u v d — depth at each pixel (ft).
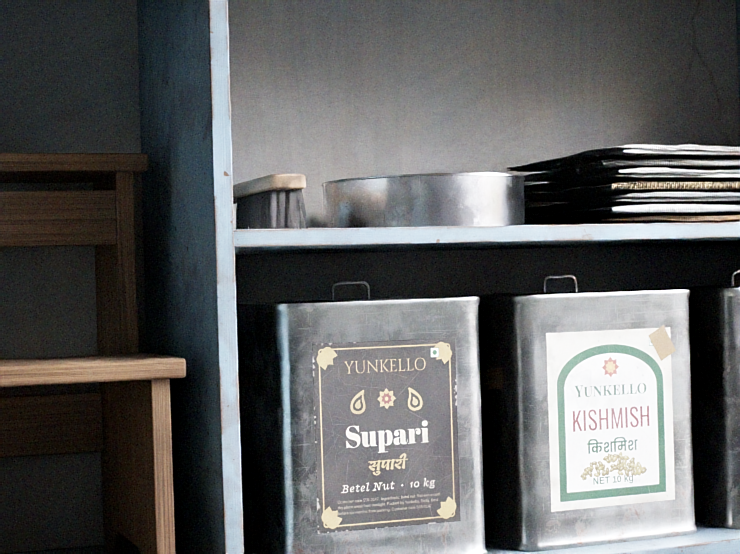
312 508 4.977
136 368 4.615
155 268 5.538
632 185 5.462
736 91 6.778
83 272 5.662
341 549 5.004
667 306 5.486
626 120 6.558
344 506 5.015
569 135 6.451
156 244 5.510
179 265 5.158
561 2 6.447
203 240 4.819
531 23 6.391
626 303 5.420
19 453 5.391
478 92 6.292
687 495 5.512
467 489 5.166
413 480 5.100
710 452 5.715
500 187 5.303
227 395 4.681
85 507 5.650
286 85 5.975
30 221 5.022
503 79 6.337
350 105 6.076
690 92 6.685
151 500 4.707
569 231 5.216
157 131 5.442
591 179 5.765
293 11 5.991
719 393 5.655
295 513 4.960
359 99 6.091
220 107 4.686
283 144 5.967
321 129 6.028
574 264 6.452
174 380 5.284
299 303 4.964
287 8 5.981
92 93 5.684
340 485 5.012
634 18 6.582
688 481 5.516
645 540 5.420
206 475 4.871
